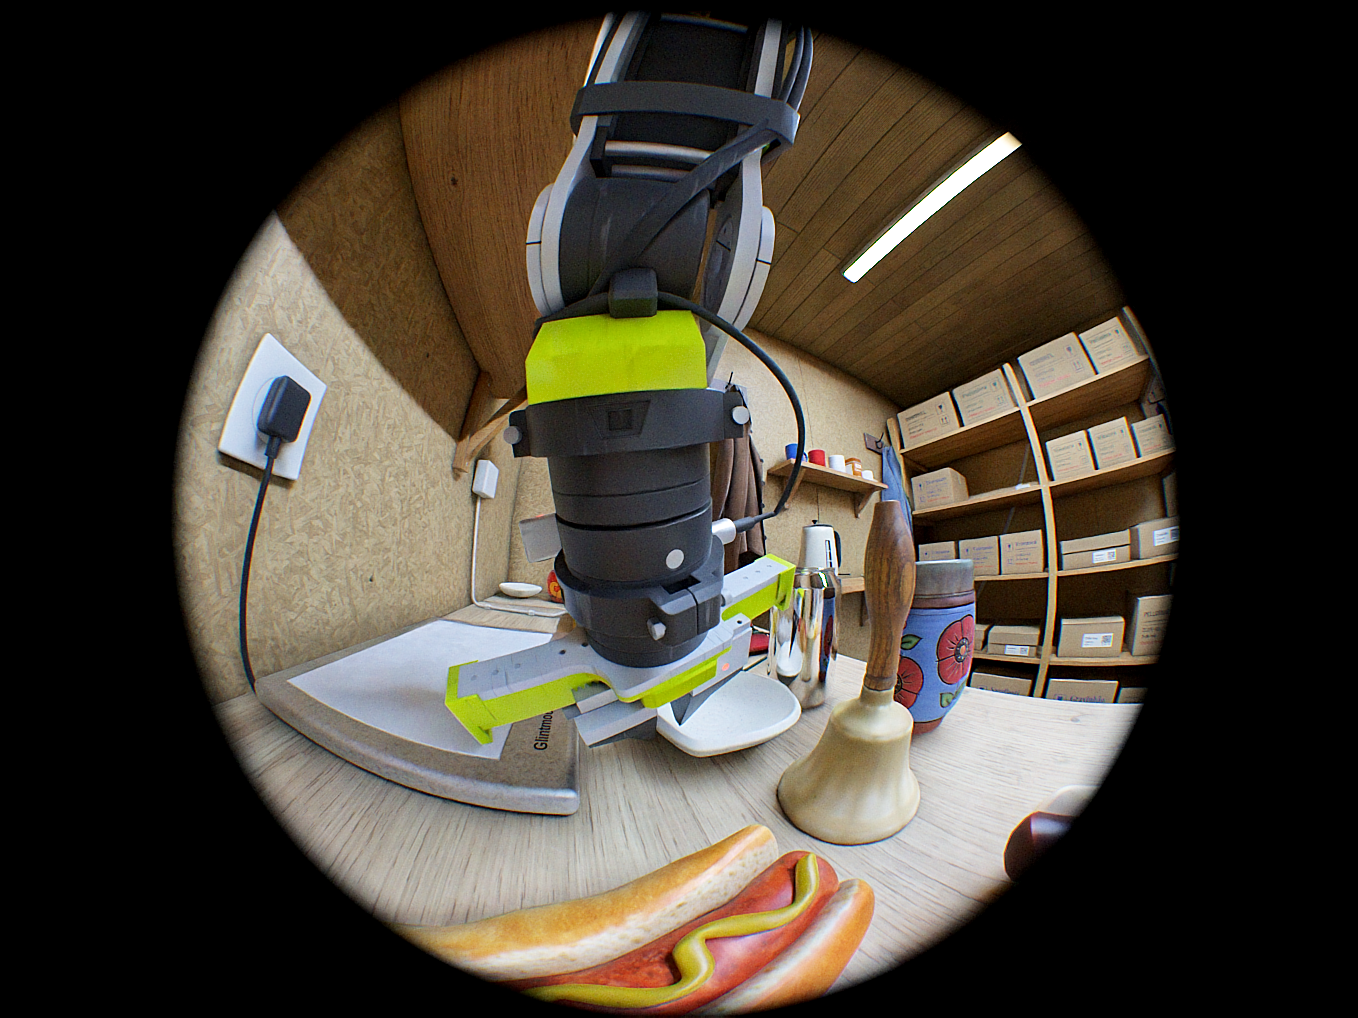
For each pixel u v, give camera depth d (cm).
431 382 27.2
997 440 91.9
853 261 70.9
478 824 5.2
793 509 114.5
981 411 85.2
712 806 9.1
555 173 11.7
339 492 14.0
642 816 8.3
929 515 129.0
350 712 5.9
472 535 50.1
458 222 13.5
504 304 27.7
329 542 12.8
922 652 11.8
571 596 8.3
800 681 19.0
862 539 127.4
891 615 9.3
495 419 42.4
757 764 12.4
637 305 5.6
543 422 6.4
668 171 5.5
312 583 10.2
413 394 23.9
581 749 13.4
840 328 113.7
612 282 5.4
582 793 9.4
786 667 20.0
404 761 5.5
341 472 14.1
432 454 31.7
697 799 9.7
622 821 7.8
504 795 6.5
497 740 9.9
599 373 5.4
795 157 36.0
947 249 45.1
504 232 17.0
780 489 113.8
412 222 10.0
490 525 61.0
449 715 10.4
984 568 85.5
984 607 100.5
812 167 38.1
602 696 9.3
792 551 111.0
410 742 6.8
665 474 7.3
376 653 13.2
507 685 8.0
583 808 8.3
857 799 6.4
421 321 20.4
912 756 9.2
